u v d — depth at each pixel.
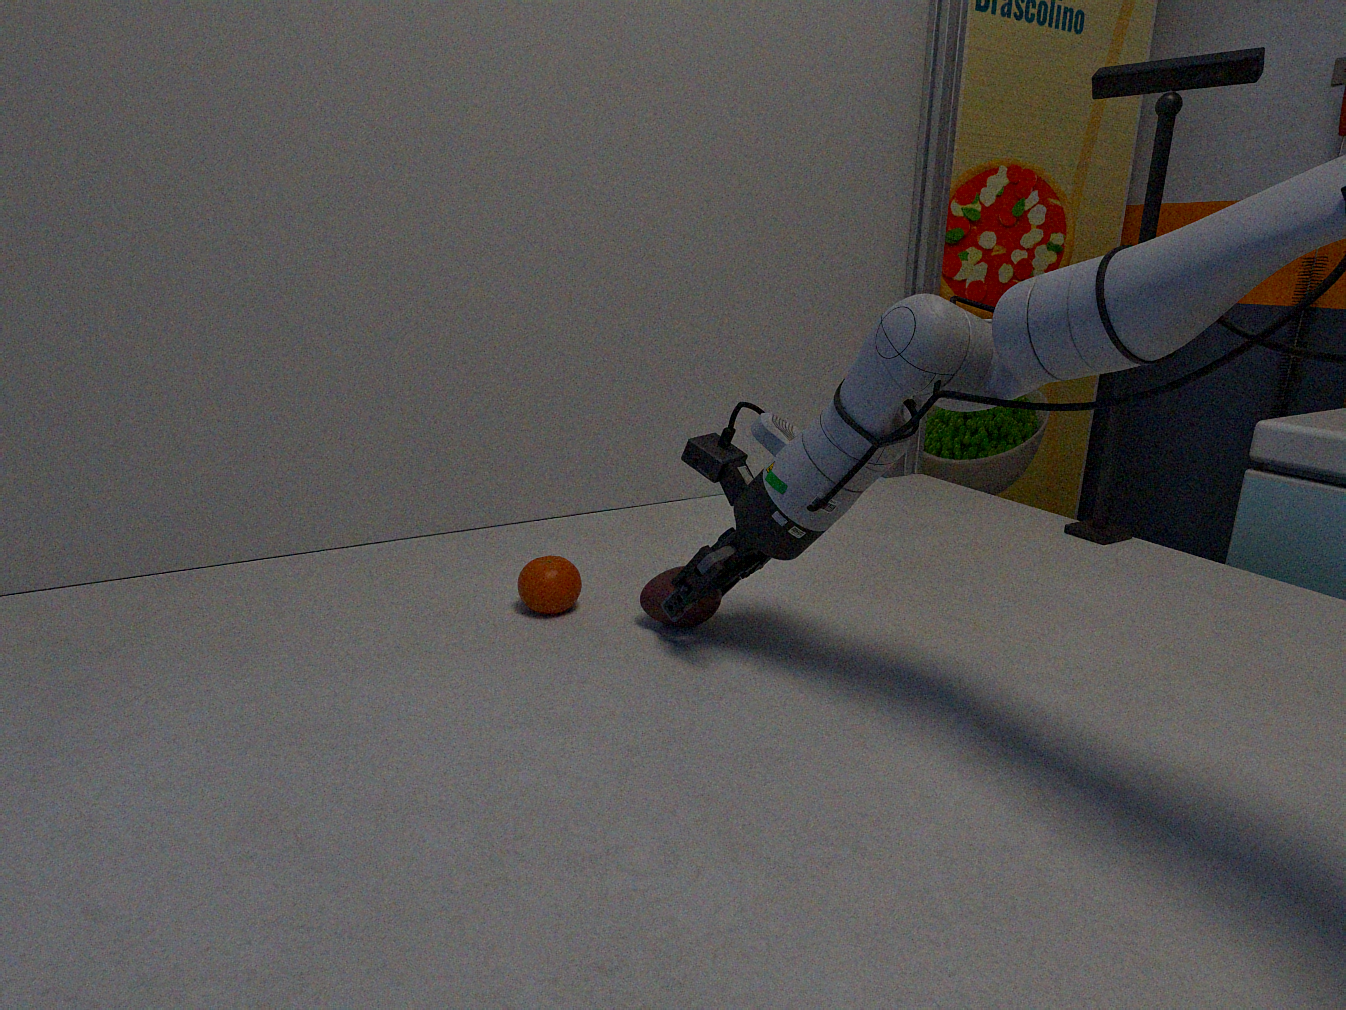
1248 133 1.670
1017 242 1.624
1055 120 1.591
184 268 0.872
